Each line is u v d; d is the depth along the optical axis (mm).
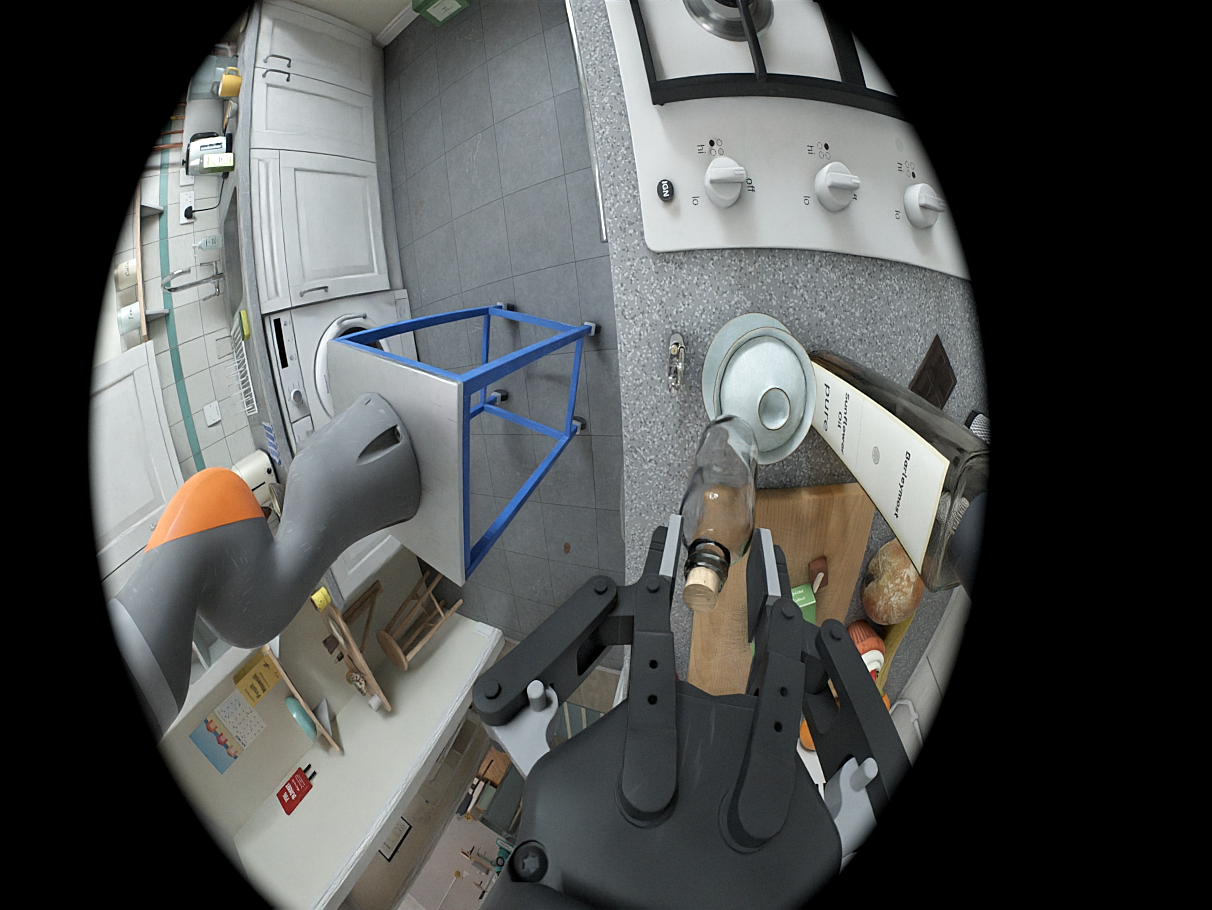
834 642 59
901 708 209
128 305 485
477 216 1267
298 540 378
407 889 1393
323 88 847
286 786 998
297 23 592
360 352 548
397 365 506
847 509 226
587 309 1199
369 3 778
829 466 244
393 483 520
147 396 535
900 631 197
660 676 67
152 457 564
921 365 156
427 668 1909
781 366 189
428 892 2527
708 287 261
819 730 54
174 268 687
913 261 133
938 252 109
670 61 192
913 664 205
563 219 1119
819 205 177
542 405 1425
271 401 902
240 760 842
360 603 1817
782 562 97
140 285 488
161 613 143
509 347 1408
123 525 424
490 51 958
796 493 260
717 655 352
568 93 925
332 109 926
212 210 810
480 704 73
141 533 498
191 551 209
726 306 258
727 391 222
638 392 326
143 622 117
